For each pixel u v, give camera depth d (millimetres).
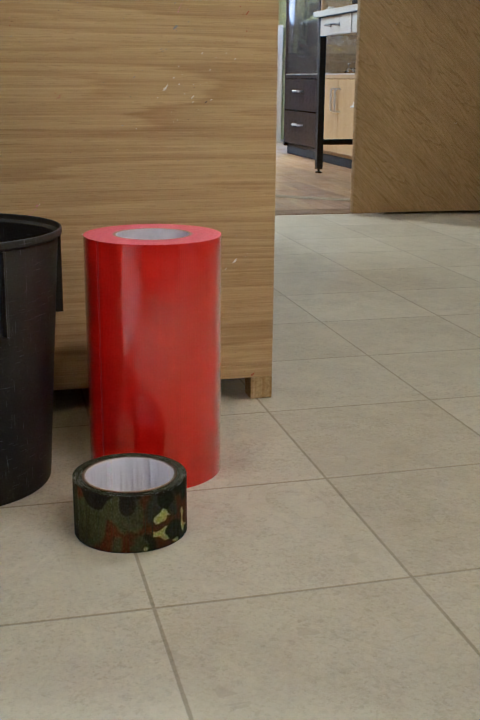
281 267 2267
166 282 971
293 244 2585
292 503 1005
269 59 1217
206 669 719
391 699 685
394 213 3214
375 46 3020
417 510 991
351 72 5159
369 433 1207
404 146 3131
